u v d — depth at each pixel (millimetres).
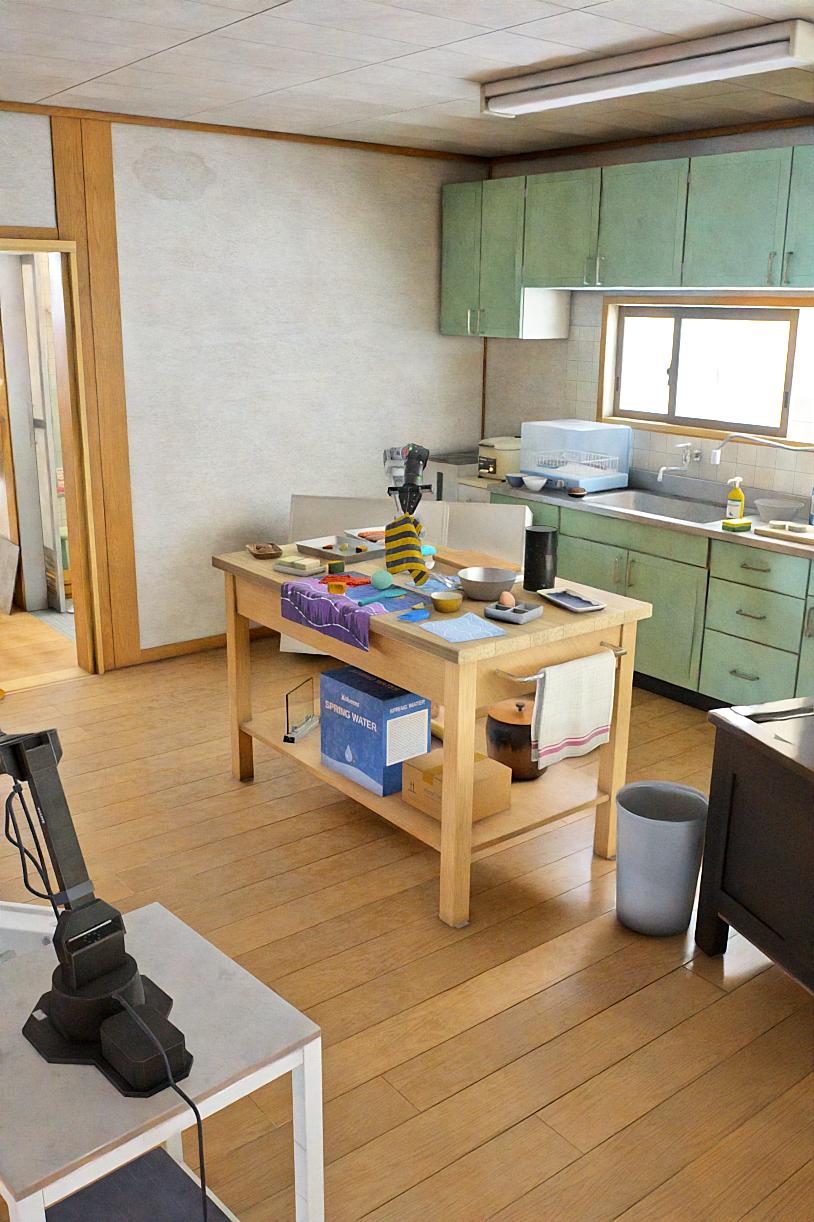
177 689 4951
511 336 5533
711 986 2823
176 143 4821
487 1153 2252
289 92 4136
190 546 5331
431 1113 2365
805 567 4188
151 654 5323
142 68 3717
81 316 4723
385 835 3616
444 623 3014
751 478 4955
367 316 5673
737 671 4524
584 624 3090
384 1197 2135
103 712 4661
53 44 3364
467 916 3109
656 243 4725
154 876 3335
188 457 5215
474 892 3271
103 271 4738
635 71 3406
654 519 4716
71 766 4115
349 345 5645
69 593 6425
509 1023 2670
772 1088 2448
